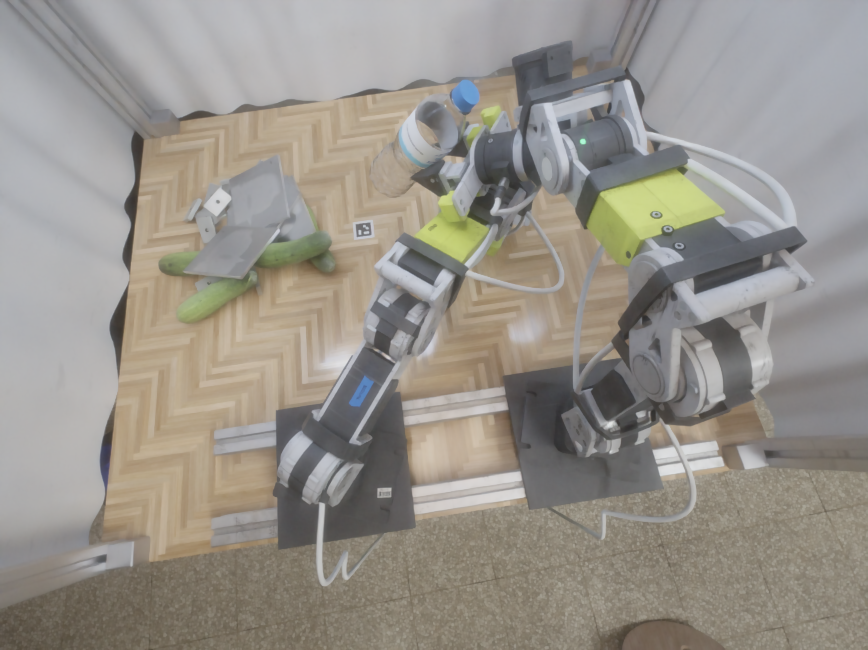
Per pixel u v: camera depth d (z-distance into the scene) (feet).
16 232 1.838
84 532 2.002
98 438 2.147
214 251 2.317
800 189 1.773
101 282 2.292
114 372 2.264
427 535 4.607
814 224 1.697
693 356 0.857
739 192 0.864
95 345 2.199
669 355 0.865
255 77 2.670
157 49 2.441
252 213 2.448
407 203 2.582
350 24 2.451
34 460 1.802
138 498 2.072
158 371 2.281
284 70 2.663
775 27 1.753
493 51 2.746
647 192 0.940
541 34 2.694
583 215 1.062
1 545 1.631
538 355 2.244
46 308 1.996
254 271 2.269
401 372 1.594
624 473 1.870
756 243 0.780
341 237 2.518
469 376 2.219
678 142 1.185
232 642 4.339
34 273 1.940
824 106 1.571
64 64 2.320
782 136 1.760
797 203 1.803
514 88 2.855
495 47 2.728
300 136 2.778
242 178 2.506
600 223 1.001
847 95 1.490
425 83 3.451
